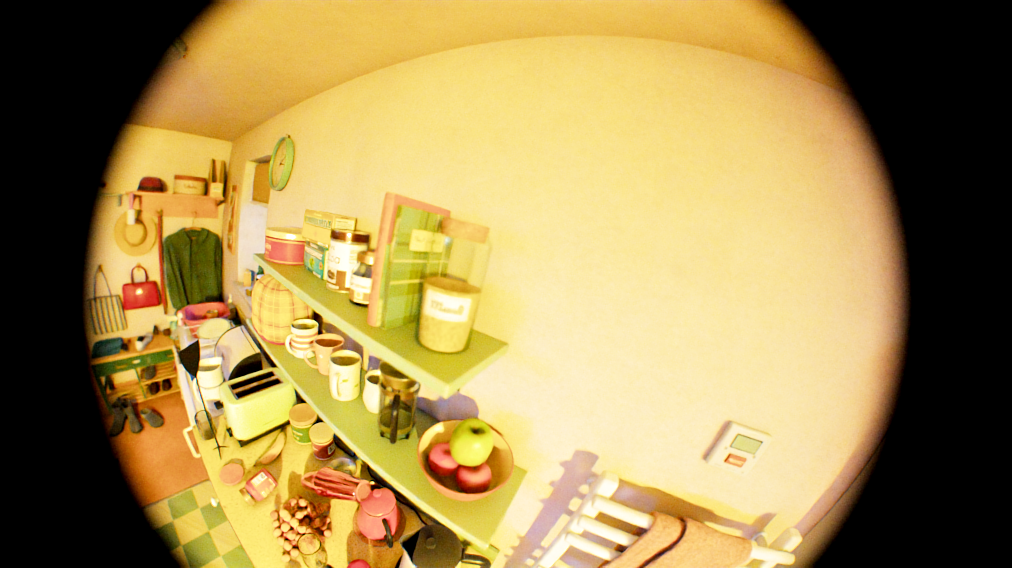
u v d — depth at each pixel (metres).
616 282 0.378
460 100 0.455
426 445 0.438
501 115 0.423
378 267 0.372
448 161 0.484
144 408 0.942
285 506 0.474
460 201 0.483
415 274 0.420
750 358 0.294
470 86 0.441
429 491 0.389
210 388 0.664
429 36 0.405
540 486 0.481
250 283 1.356
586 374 0.415
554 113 0.381
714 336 0.318
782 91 0.208
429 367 0.325
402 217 0.352
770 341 0.277
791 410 0.261
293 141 0.802
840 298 0.214
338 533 0.512
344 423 0.478
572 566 0.469
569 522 0.389
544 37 0.361
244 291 1.271
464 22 0.354
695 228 0.315
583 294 0.403
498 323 0.478
